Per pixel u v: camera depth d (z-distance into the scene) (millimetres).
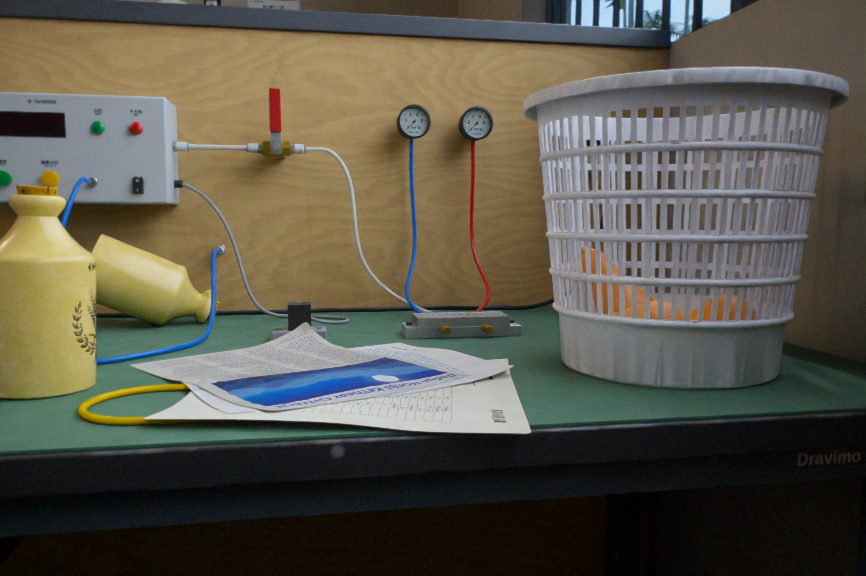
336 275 1129
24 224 586
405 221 1140
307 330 845
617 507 1180
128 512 500
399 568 1198
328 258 1124
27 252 571
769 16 933
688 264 594
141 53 1046
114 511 498
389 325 980
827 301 836
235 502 512
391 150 1125
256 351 786
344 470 489
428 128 1082
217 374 661
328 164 1110
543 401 579
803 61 870
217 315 1073
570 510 1243
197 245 1087
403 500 535
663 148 579
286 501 519
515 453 511
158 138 982
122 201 982
